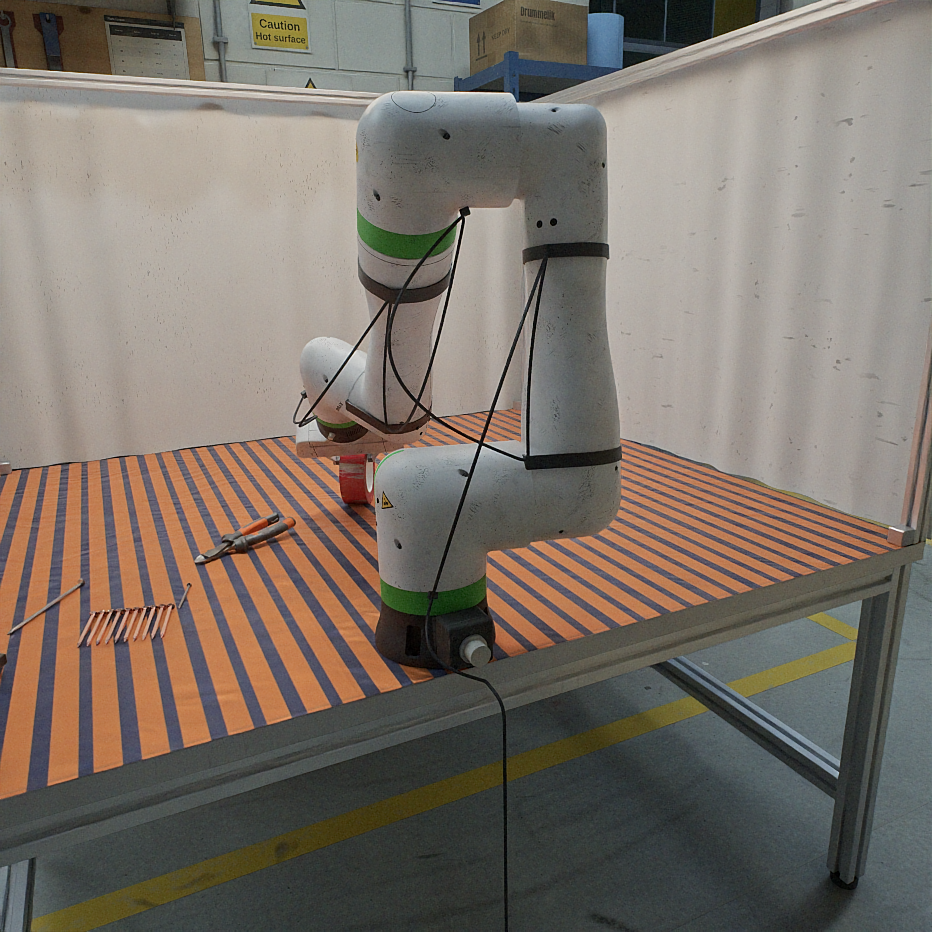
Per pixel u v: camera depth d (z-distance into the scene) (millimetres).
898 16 1194
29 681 904
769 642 2354
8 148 1659
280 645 974
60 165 1707
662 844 1572
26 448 1814
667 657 1071
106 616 1063
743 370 1581
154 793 784
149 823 1663
